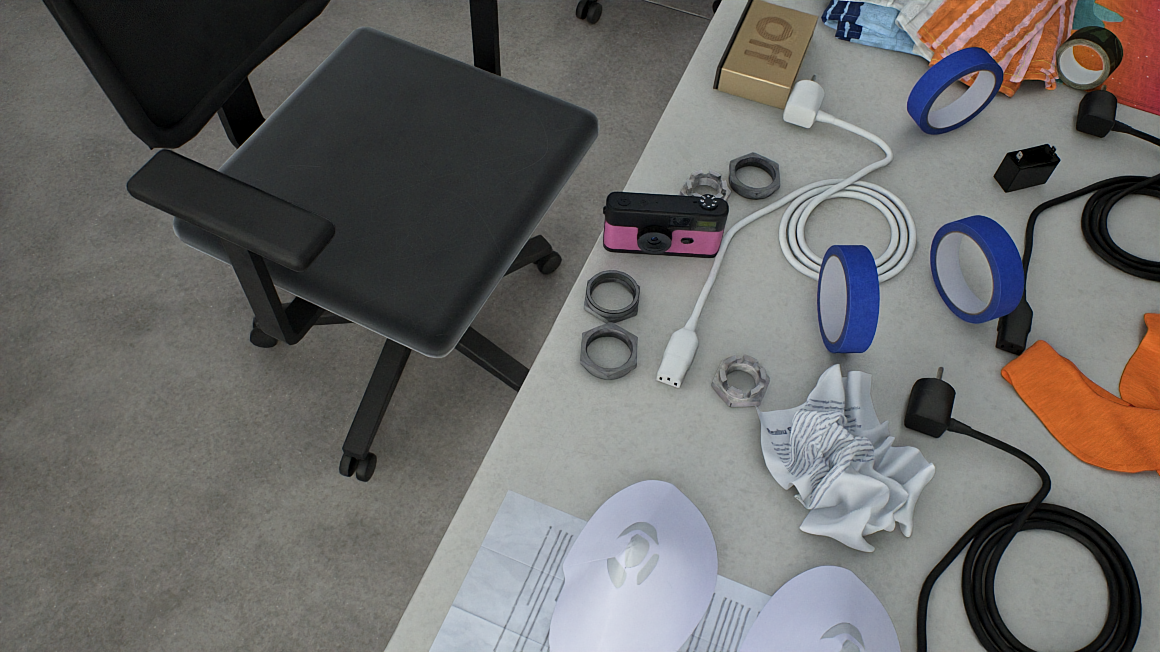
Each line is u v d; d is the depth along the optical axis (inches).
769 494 31.25
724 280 36.04
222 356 67.52
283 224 40.21
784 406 33.10
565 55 86.20
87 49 42.15
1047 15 42.40
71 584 58.22
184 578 58.66
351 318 48.66
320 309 51.52
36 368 66.47
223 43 50.06
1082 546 30.62
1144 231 38.11
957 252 35.69
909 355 34.45
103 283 70.64
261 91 82.34
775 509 30.97
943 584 29.77
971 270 36.71
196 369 66.86
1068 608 29.48
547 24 88.48
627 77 84.88
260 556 59.59
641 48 87.08
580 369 33.65
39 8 87.31
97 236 73.04
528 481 31.22
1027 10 41.97
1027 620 29.23
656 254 36.53
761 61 41.02
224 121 55.93
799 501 31.15
